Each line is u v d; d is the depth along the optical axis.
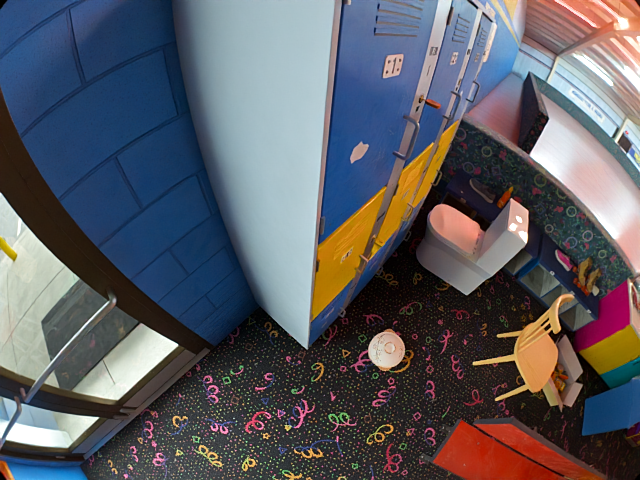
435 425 1.263
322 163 0.356
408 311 1.761
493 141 1.719
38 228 0.344
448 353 1.571
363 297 1.812
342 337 1.633
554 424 1.070
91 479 0.609
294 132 0.347
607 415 0.672
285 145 0.381
